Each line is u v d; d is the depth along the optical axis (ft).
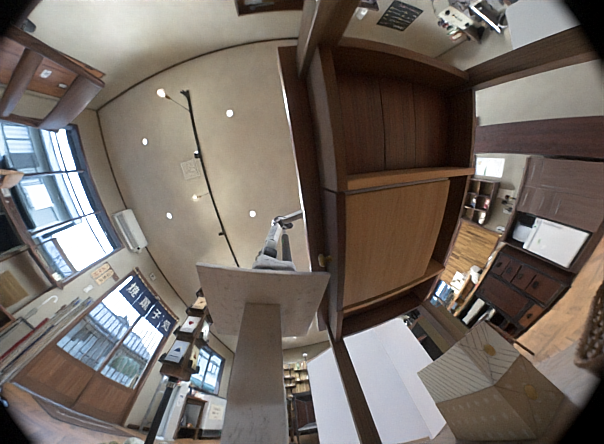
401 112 0.876
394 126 0.919
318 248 1.250
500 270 3.094
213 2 1.933
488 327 0.448
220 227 7.111
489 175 4.034
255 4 2.472
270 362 0.656
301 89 0.775
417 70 0.615
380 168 1.041
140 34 1.876
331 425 1.782
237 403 0.418
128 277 5.389
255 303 1.079
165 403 1.089
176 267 7.727
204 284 0.951
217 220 6.950
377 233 0.899
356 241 0.899
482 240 4.739
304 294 1.095
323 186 0.968
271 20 3.089
